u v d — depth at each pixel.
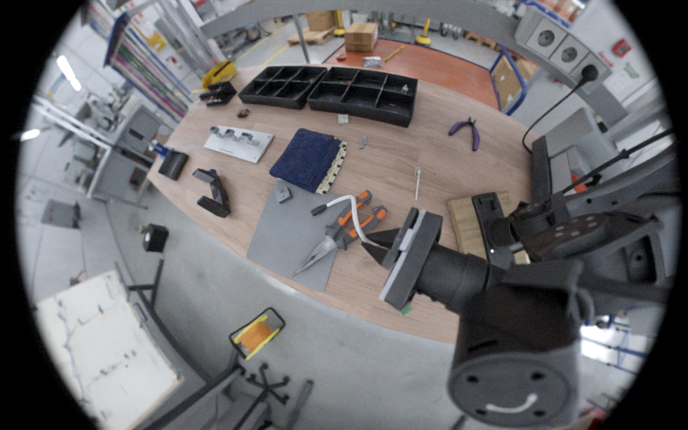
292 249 0.294
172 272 1.160
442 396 0.726
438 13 0.207
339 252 0.290
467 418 0.571
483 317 0.059
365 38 0.591
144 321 0.507
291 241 0.298
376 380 0.836
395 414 0.714
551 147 0.234
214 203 0.276
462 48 2.032
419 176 0.323
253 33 2.476
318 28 2.103
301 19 3.022
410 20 2.223
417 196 0.311
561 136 0.203
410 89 0.405
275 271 0.283
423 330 0.237
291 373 0.878
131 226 1.403
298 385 0.843
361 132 0.366
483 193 0.274
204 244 1.227
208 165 0.383
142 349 0.391
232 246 0.307
